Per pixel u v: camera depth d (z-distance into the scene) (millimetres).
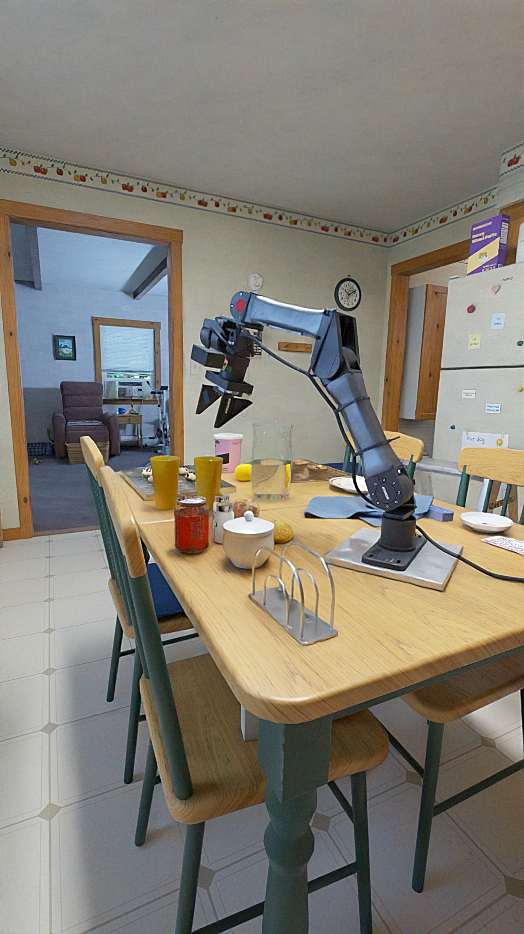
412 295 4018
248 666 492
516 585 716
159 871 967
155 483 1091
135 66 1922
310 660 506
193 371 3322
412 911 901
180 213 3085
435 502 1242
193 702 858
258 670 486
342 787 1185
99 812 1098
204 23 1684
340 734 786
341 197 3205
